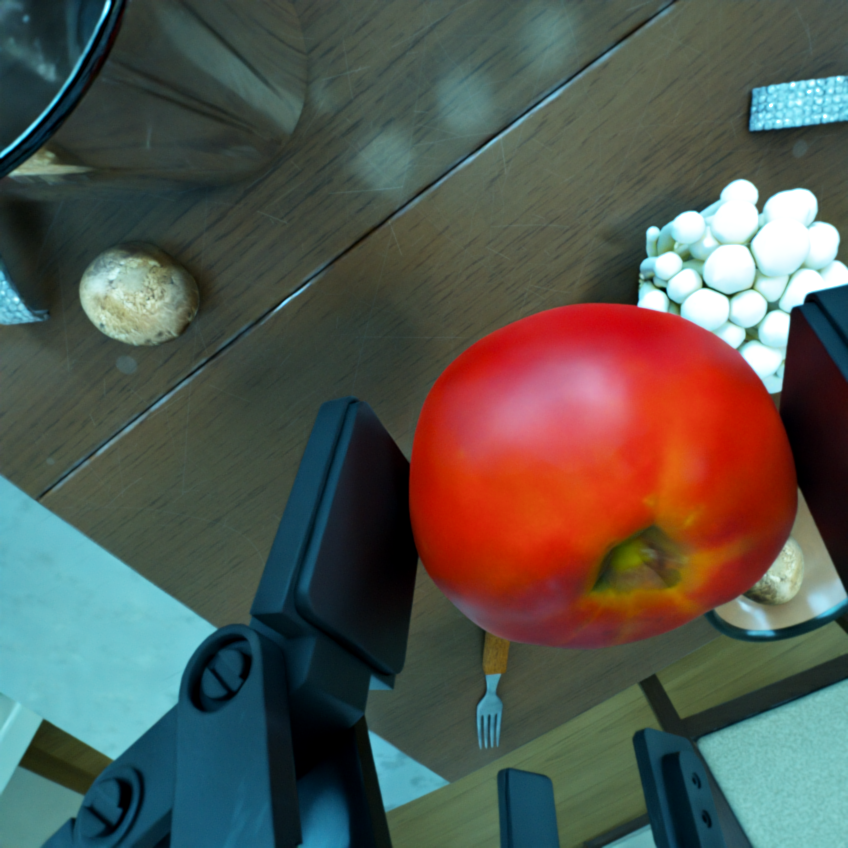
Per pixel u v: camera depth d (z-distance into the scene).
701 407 0.067
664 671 1.687
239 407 0.279
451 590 0.079
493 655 0.378
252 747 0.054
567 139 0.241
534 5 0.216
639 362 0.069
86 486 0.288
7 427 0.266
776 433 0.070
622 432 0.066
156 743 0.065
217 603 0.338
